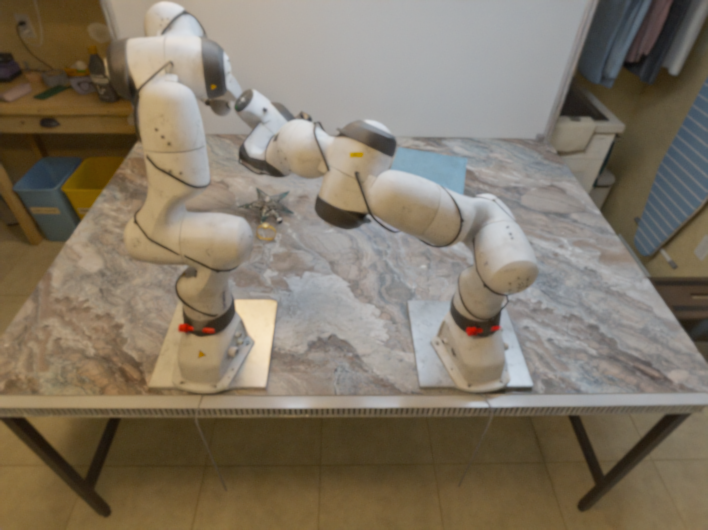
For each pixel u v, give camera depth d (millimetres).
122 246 1418
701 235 2166
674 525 1641
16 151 2786
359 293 1294
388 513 1654
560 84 1860
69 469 1372
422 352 1126
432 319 1207
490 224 898
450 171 1804
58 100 2144
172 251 864
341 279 1334
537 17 1693
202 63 802
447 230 829
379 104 1915
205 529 1597
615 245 1486
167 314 1217
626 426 1932
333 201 849
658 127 2465
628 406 1057
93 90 2198
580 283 1347
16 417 1143
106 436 1622
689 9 1928
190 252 867
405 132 2006
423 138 2011
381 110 1934
